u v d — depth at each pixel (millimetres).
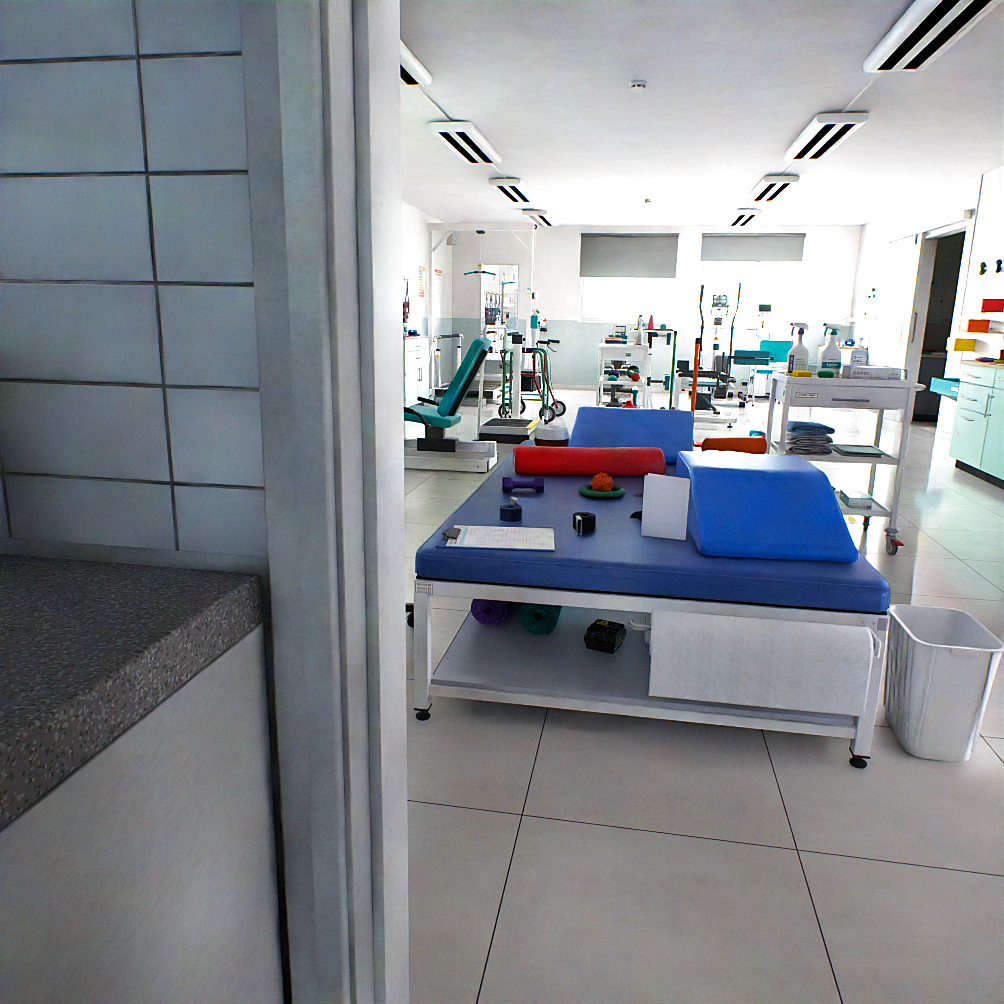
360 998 701
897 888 1558
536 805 1800
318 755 625
